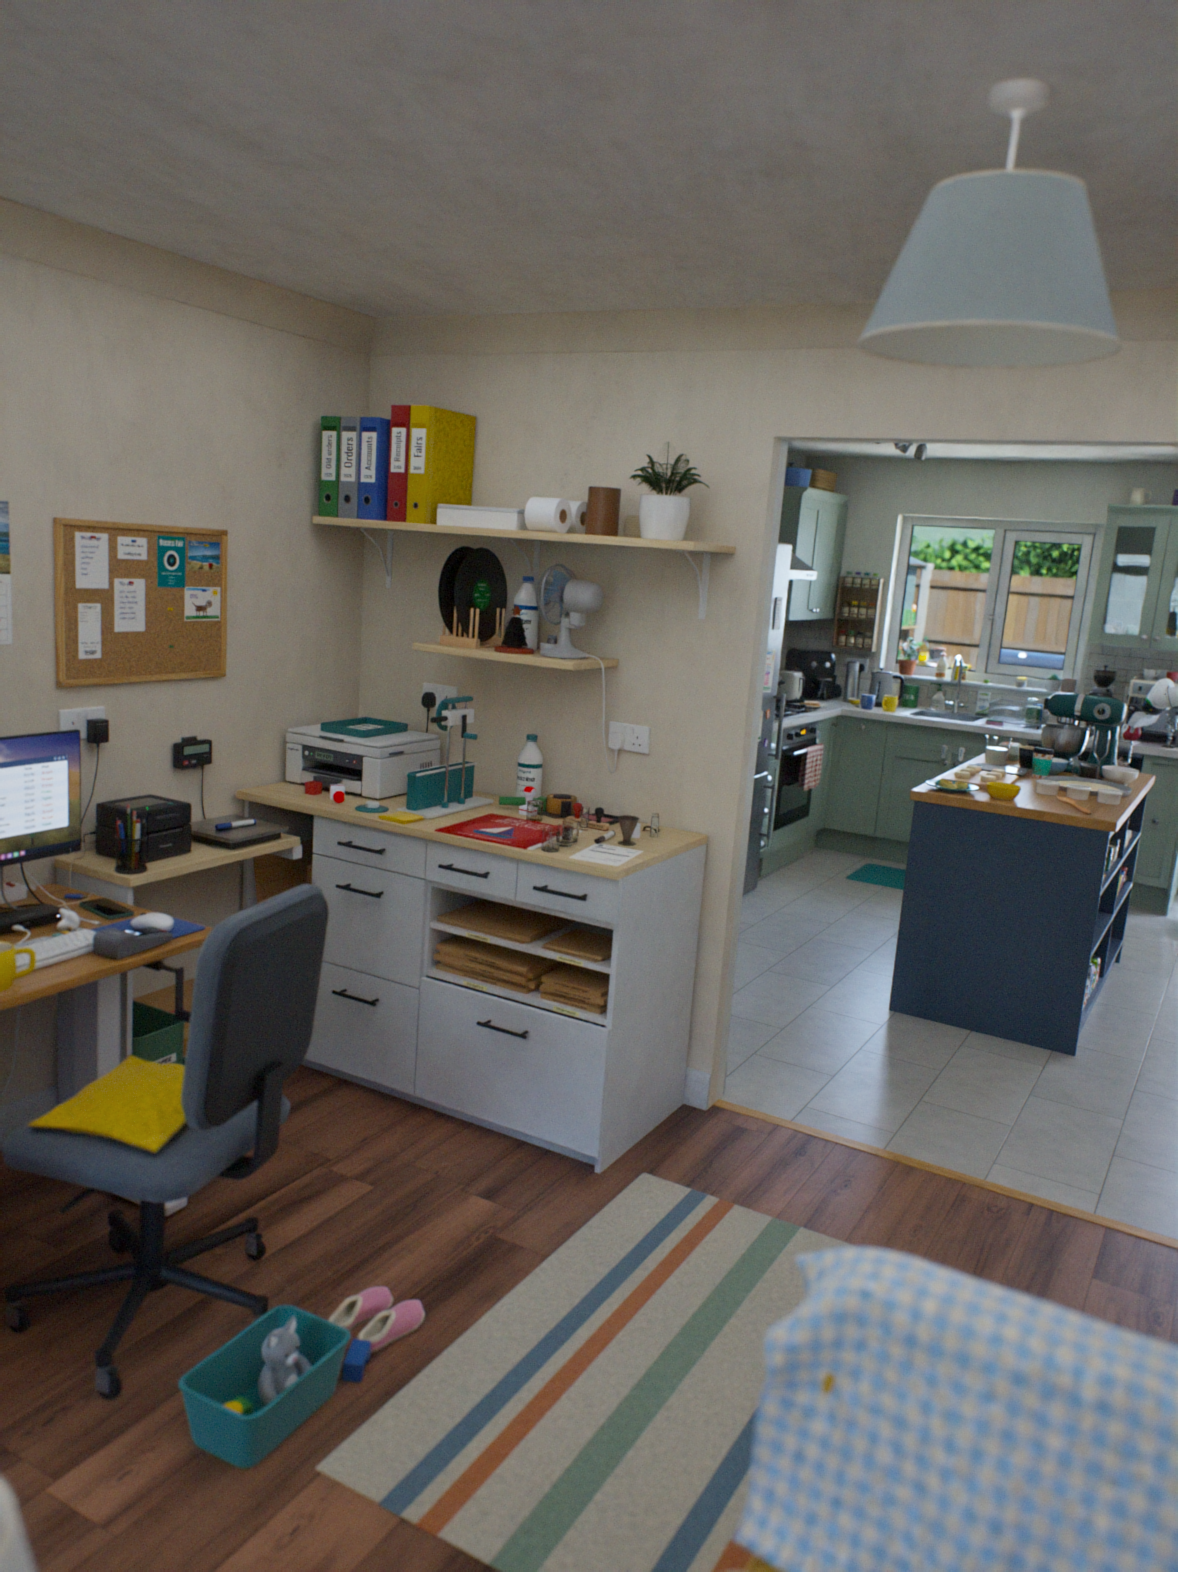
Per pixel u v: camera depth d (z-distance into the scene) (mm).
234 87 2053
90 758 3478
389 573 4306
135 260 3297
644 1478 2372
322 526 4148
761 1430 1481
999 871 4688
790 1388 1455
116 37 1887
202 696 3802
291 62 1924
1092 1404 1291
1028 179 1742
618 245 2887
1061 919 4600
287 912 2512
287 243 3127
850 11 1609
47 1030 3499
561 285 3367
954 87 1832
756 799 6304
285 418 3926
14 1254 2944
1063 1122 4070
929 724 7213
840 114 1967
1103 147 2042
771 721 6316
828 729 7448
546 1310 2860
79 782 3170
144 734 3630
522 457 3985
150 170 2579
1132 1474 1271
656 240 2816
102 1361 2467
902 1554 1374
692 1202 3380
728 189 2396
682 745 3838
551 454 3931
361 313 4011
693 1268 3070
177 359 3528
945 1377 1358
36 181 2745
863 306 3303
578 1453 2423
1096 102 1857
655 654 3842
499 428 4013
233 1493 2272
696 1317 2876
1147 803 6734
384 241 3023
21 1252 2954
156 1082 2695
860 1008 4975
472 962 3666
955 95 1861
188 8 1758
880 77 1812
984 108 1905
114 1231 2958
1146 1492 1263
